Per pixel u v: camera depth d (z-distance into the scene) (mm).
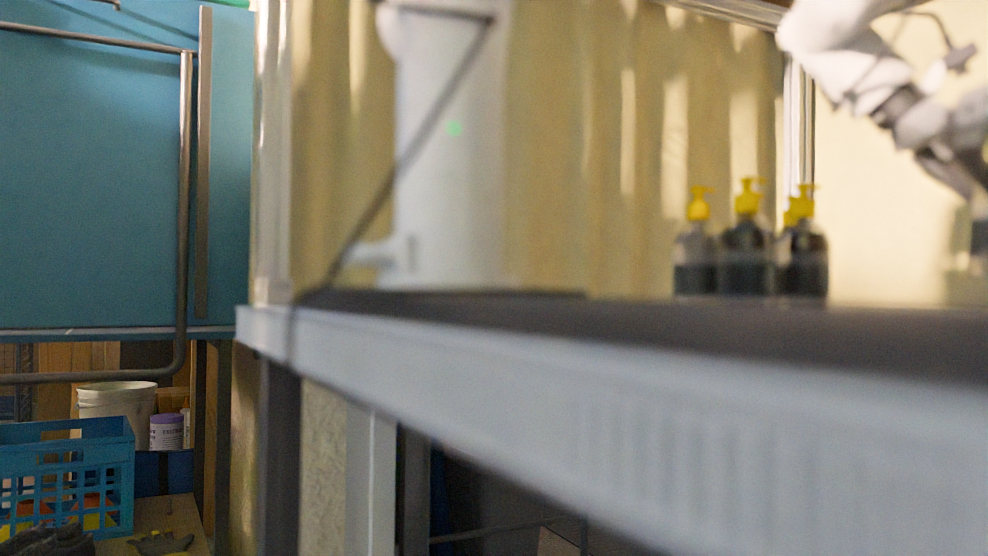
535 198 1268
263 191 1005
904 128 730
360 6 1130
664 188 1426
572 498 328
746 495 191
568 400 261
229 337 1669
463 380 345
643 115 1411
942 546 146
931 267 1330
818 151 1541
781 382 217
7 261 1447
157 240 1573
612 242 1371
